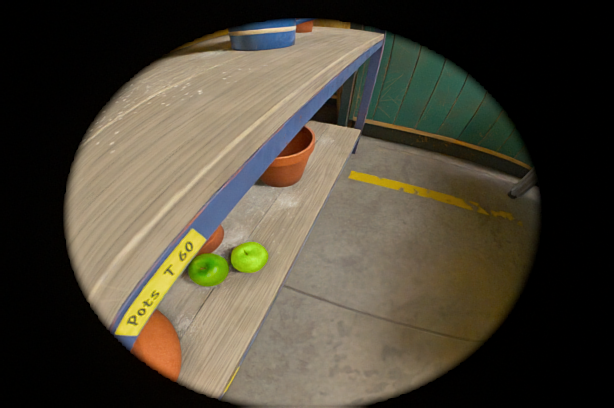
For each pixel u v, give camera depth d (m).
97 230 0.076
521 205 0.709
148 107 0.145
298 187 0.582
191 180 0.093
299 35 0.334
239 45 0.242
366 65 0.644
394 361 0.432
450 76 0.563
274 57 0.217
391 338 0.465
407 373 0.411
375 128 0.906
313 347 0.458
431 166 0.834
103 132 0.127
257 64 0.199
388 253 0.603
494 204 0.712
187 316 0.379
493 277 0.545
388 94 0.713
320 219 0.677
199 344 0.349
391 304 0.515
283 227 0.503
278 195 0.569
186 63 0.227
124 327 0.077
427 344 0.451
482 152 0.796
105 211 0.082
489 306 0.494
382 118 0.813
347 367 0.429
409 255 0.598
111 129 0.128
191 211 0.099
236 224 0.509
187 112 0.134
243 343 0.353
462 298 0.515
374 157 0.865
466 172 0.816
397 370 0.418
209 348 0.345
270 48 0.245
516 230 0.640
